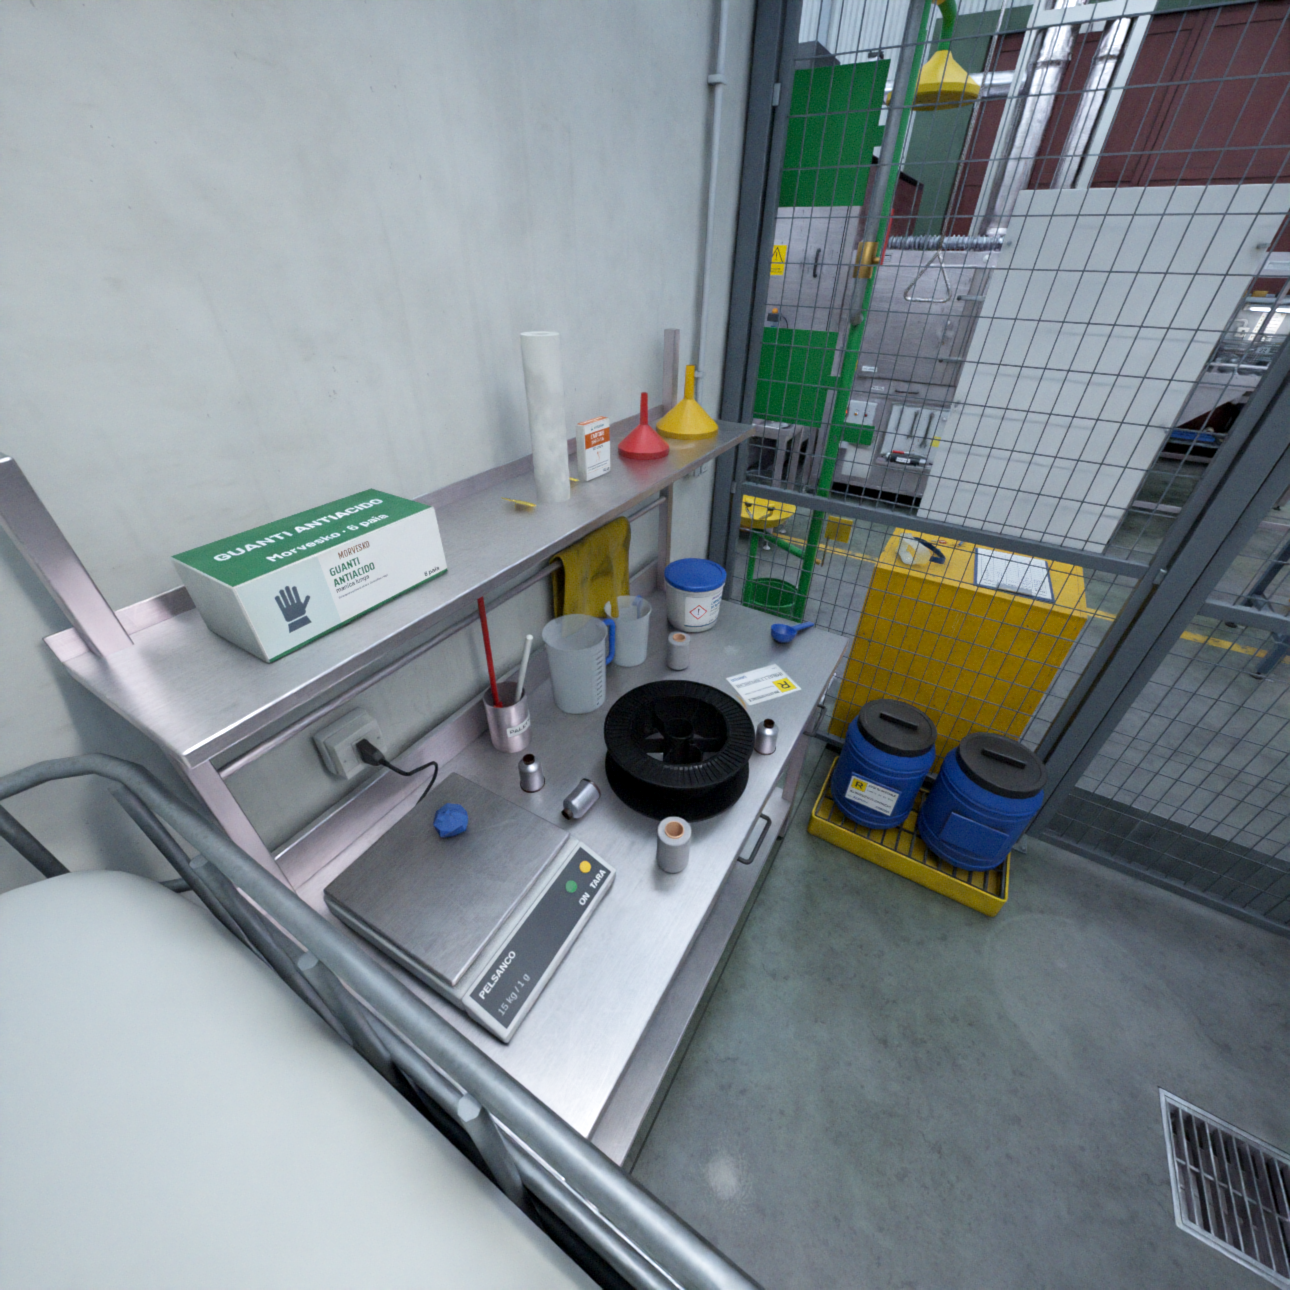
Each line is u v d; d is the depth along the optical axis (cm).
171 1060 39.0
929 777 210.5
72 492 55.9
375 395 79.8
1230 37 478.7
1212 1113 140.3
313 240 67.2
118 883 52.8
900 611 192.3
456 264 84.4
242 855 47.6
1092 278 128.7
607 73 98.0
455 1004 75.5
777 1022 155.4
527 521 87.1
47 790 61.6
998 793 162.7
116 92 50.2
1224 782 229.4
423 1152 38.2
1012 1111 140.0
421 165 75.4
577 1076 71.2
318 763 90.9
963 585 178.9
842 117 142.4
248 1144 35.5
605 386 125.4
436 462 92.5
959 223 625.5
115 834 68.7
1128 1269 118.4
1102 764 236.5
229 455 66.6
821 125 145.3
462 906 81.3
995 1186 128.6
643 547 165.3
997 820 165.6
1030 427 148.4
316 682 55.1
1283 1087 144.9
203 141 56.1
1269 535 437.4
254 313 64.3
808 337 171.3
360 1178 34.8
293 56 60.1
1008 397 147.7
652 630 155.0
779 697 132.4
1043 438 148.1
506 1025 72.8
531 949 79.6
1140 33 352.7
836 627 320.2
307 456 74.4
